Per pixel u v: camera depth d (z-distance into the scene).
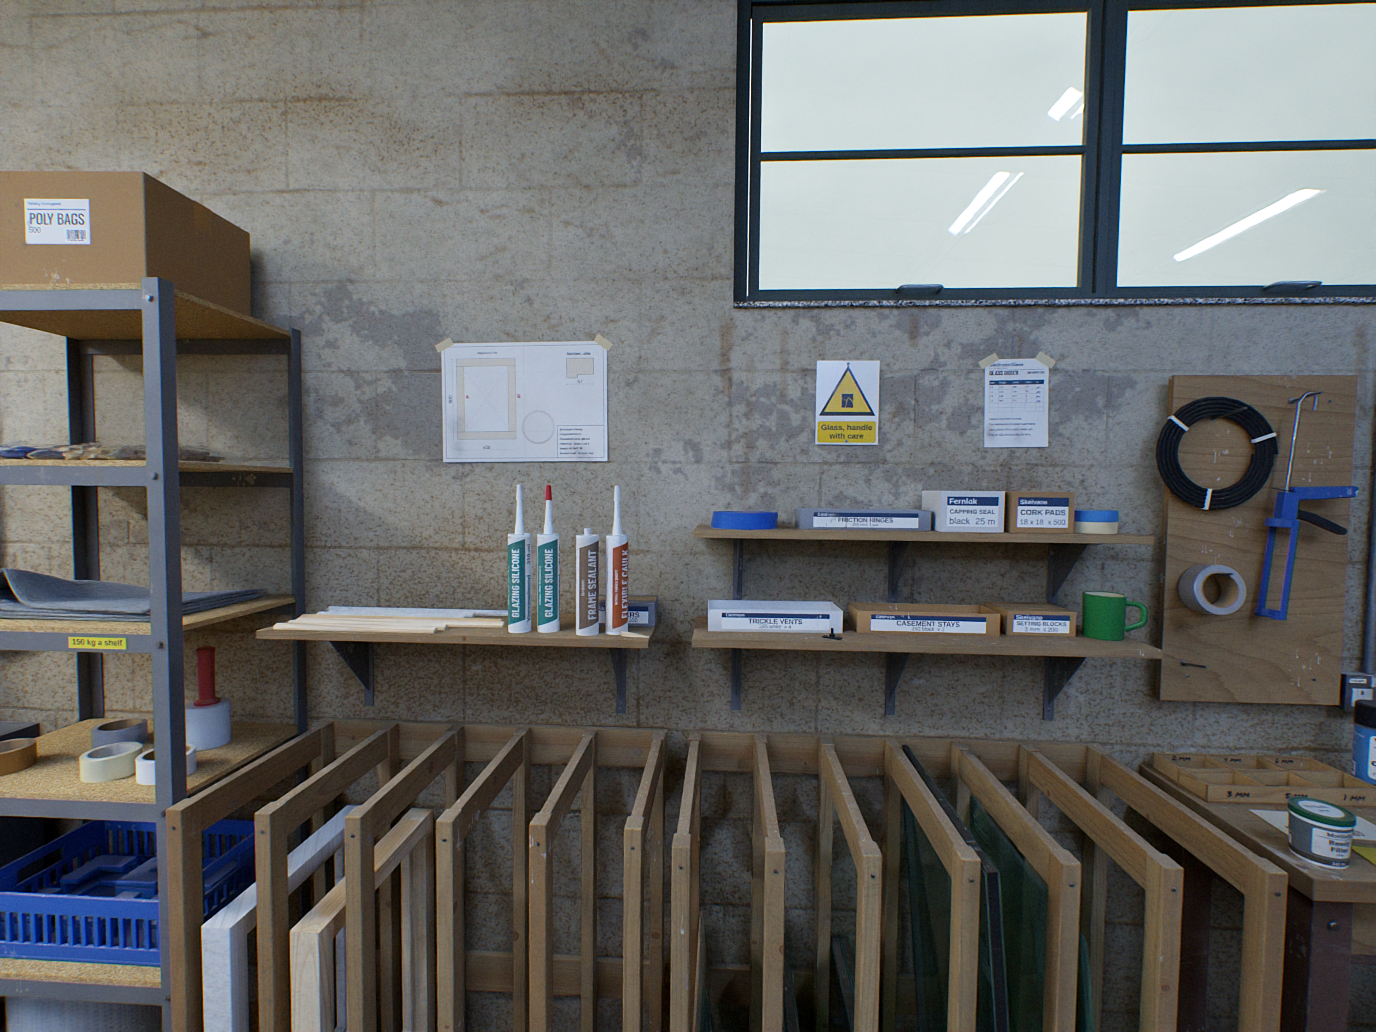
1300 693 1.445
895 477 1.515
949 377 1.497
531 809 1.605
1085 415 1.483
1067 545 1.437
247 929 1.199
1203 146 1.505
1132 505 1.485
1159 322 1.464
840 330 1.507
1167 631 1.456
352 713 1.622
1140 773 1.505
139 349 1.605
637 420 1.545
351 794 1.632
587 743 1.480
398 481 1.588
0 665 1.674
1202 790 1.332
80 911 1.298
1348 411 1.411
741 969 1.570
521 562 1.350
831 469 1.523
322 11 1.546
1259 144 1.497
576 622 1.348
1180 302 1.448
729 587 1.550
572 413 1.551
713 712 1.566
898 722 1.541
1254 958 1.020
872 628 1.386
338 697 1.622
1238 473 1.431
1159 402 1.472
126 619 1.279
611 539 1.340
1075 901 1.016
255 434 1.604
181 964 1.168
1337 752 1.483
